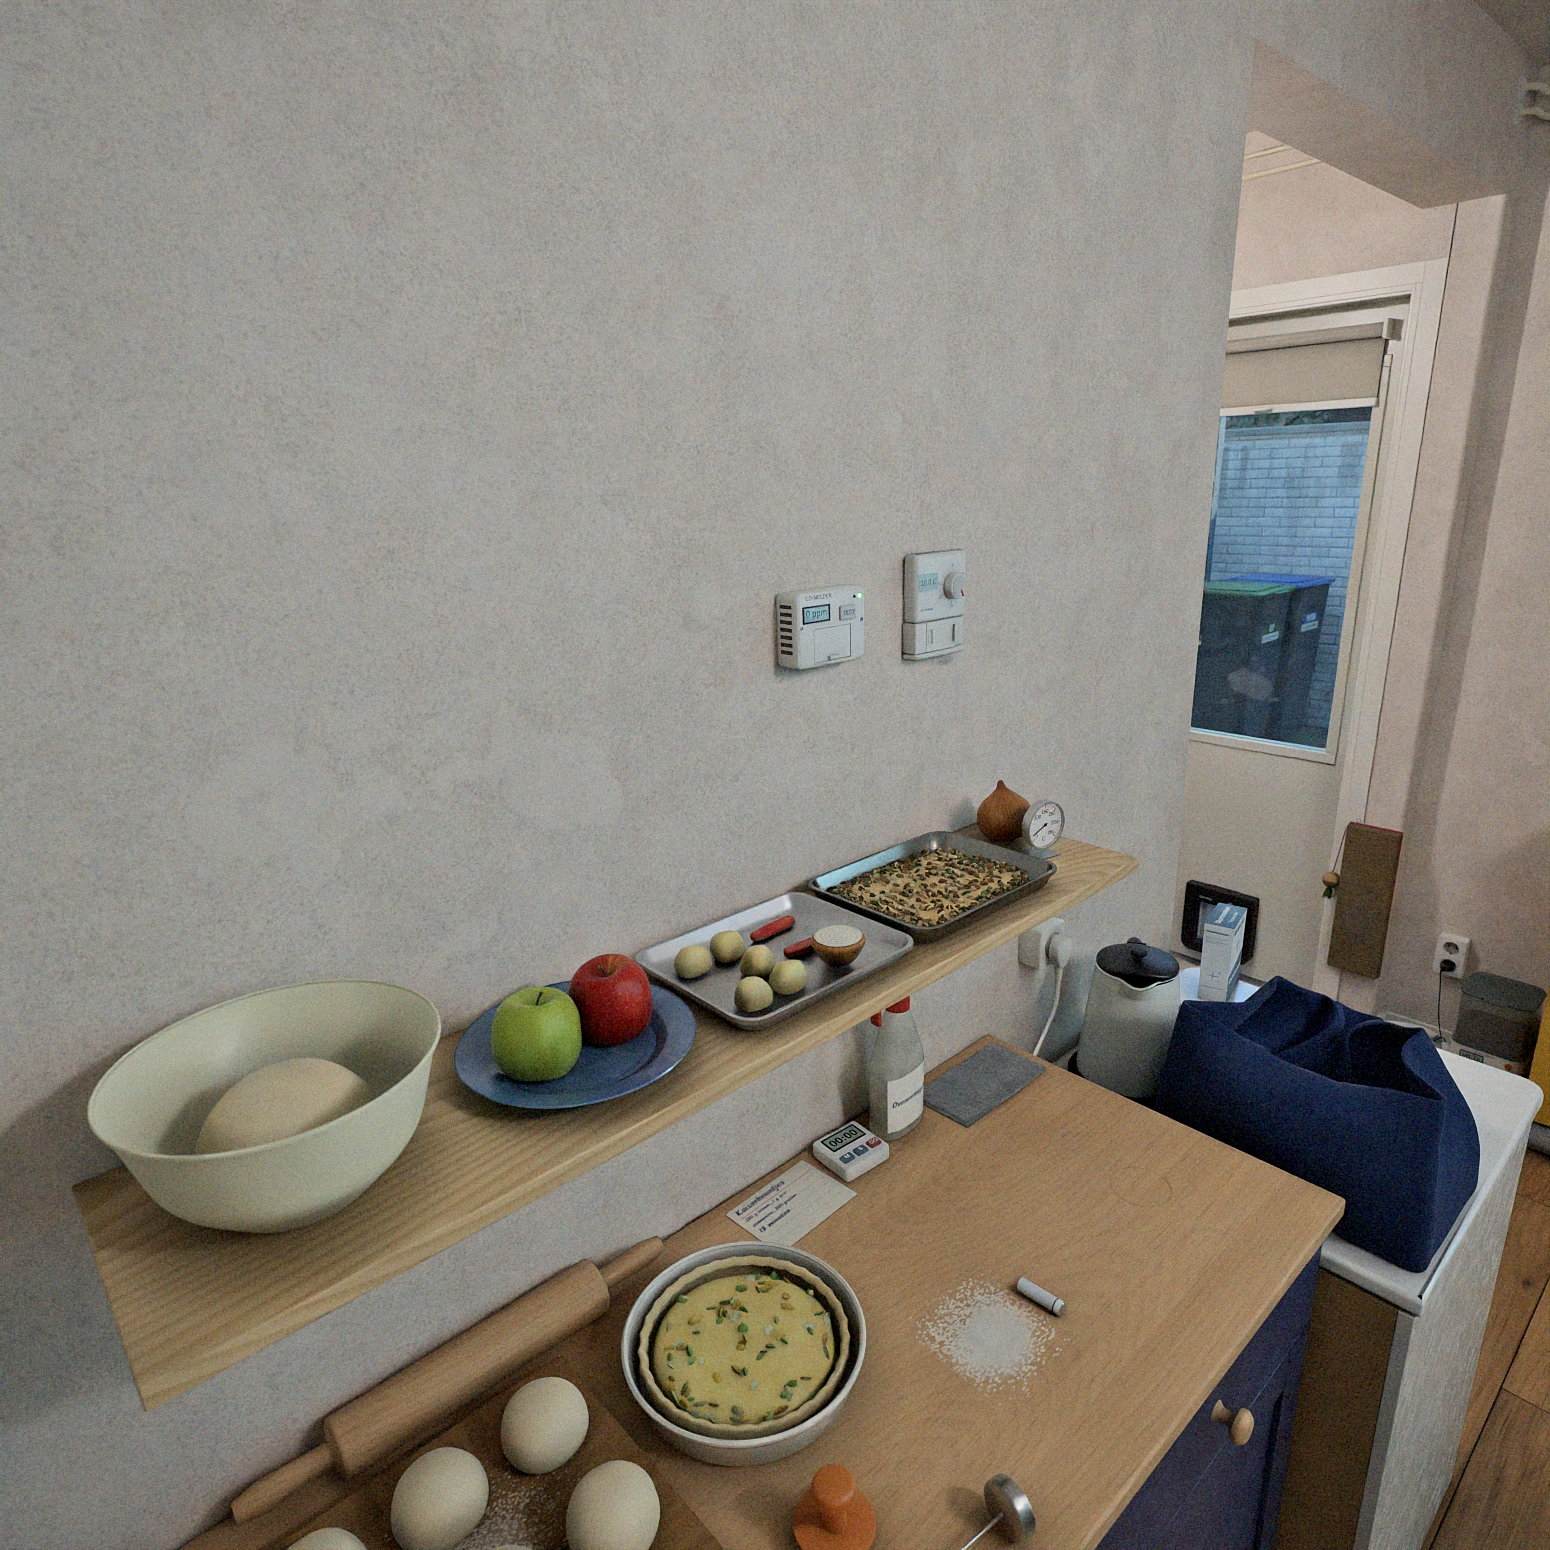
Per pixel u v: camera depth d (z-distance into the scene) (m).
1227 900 3.381
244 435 0.680
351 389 0.720
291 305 0.684
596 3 0.786
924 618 1.176
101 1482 0.753
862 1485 0.830
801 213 0.963
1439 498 2.599
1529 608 2.589
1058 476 1.342
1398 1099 1.150
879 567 1.138
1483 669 2.694
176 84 0.617
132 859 0.685
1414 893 2.946
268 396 0.685
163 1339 0.567
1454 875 2.857
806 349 1.001
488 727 0.846
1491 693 2.693
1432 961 2.951
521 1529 0.785
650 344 0.879
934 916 1.055
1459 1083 1.521
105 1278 0.613
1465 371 2.498
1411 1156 1.137
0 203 0.573
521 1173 0.695
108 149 0.601
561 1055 0.777
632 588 0.917
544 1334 0.944
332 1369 0.866
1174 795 1.781
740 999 0.886
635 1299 1.026
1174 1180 1.174
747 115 0.900
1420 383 2.574
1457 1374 1.496
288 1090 0.651
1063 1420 0.881
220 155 0.640
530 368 0.809
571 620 0.880
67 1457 0.733
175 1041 0.697
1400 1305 1.149
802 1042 0.856
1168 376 1.483
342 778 0.771
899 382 1.100
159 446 0.648
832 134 0.970
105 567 0.641
